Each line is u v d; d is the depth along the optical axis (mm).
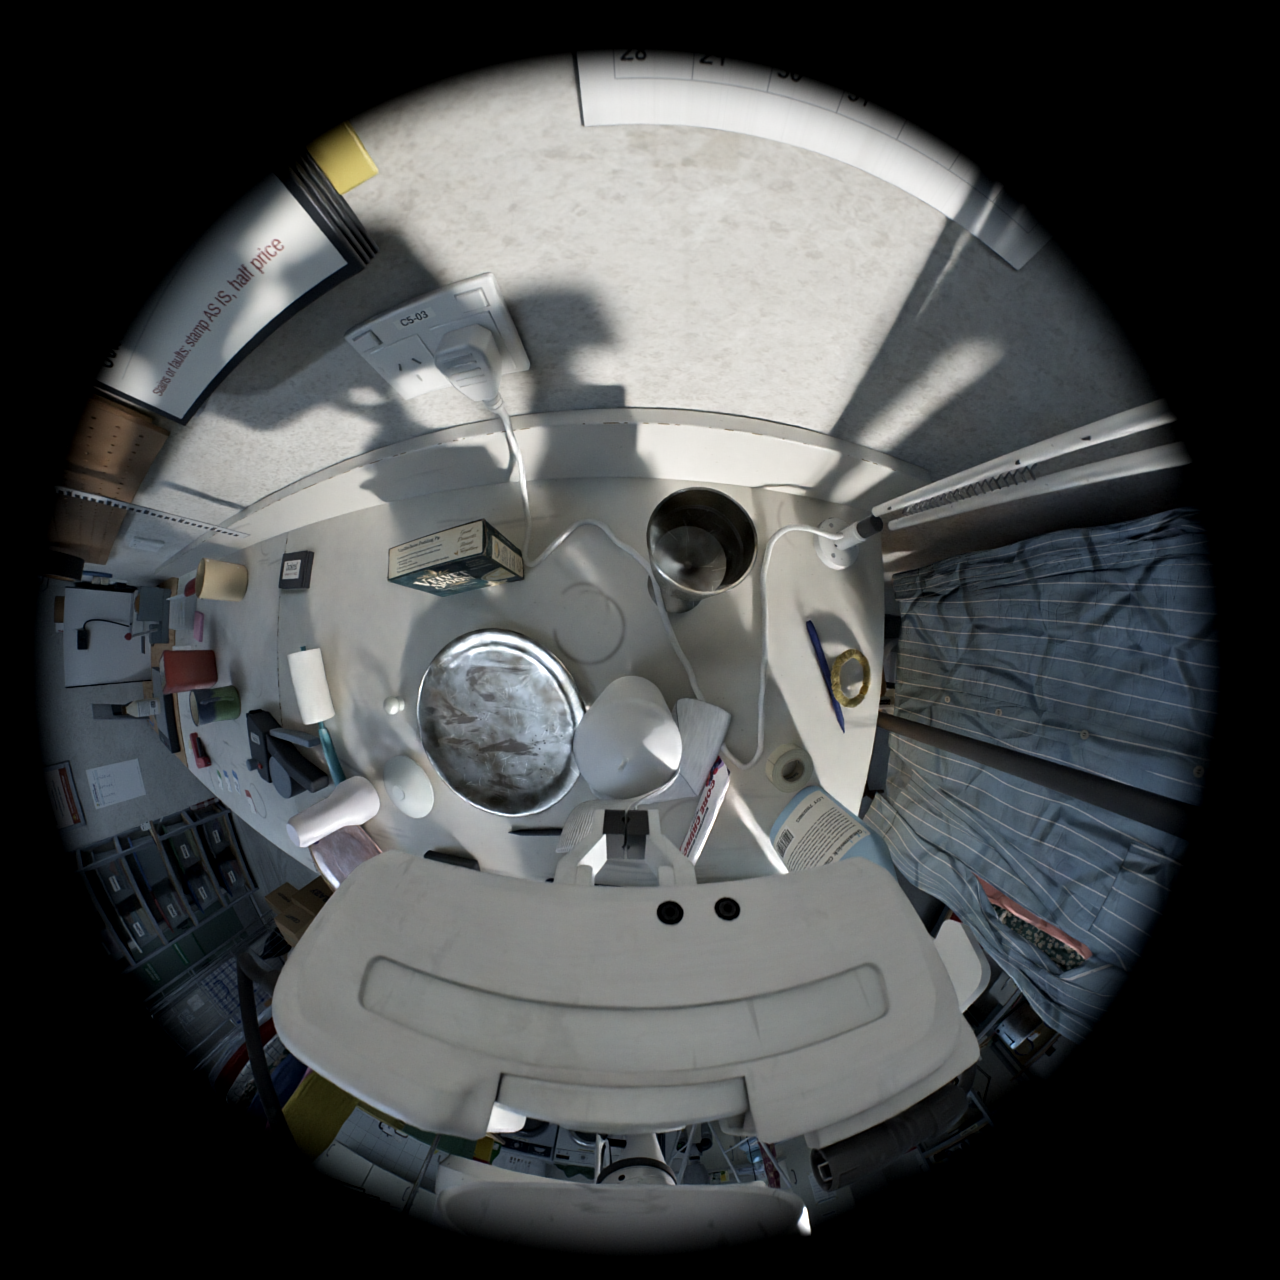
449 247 61
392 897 63
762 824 301
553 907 72
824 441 198
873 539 284
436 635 311
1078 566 105
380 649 316
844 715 293
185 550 251
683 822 305
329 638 321
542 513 301
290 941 659
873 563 285
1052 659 141
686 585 217
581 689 305
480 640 300
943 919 986
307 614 323
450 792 318
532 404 200
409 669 315
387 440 211
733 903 72
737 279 86
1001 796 181
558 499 300
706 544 214
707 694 300
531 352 145
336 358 103
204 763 346
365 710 321
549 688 304
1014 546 177
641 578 299
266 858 1440
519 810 303
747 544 172
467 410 196
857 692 291
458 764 312
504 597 306
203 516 201
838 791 296
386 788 300
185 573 351
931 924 1164
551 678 302
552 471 282
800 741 296
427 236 51
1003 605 202
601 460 263
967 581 259
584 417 207
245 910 1382
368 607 316
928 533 317
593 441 232
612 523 298
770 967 51
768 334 119
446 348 109
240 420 104
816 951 52
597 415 206
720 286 93
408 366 128
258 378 81
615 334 134
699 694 294
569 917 69
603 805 164
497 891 75
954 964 66
